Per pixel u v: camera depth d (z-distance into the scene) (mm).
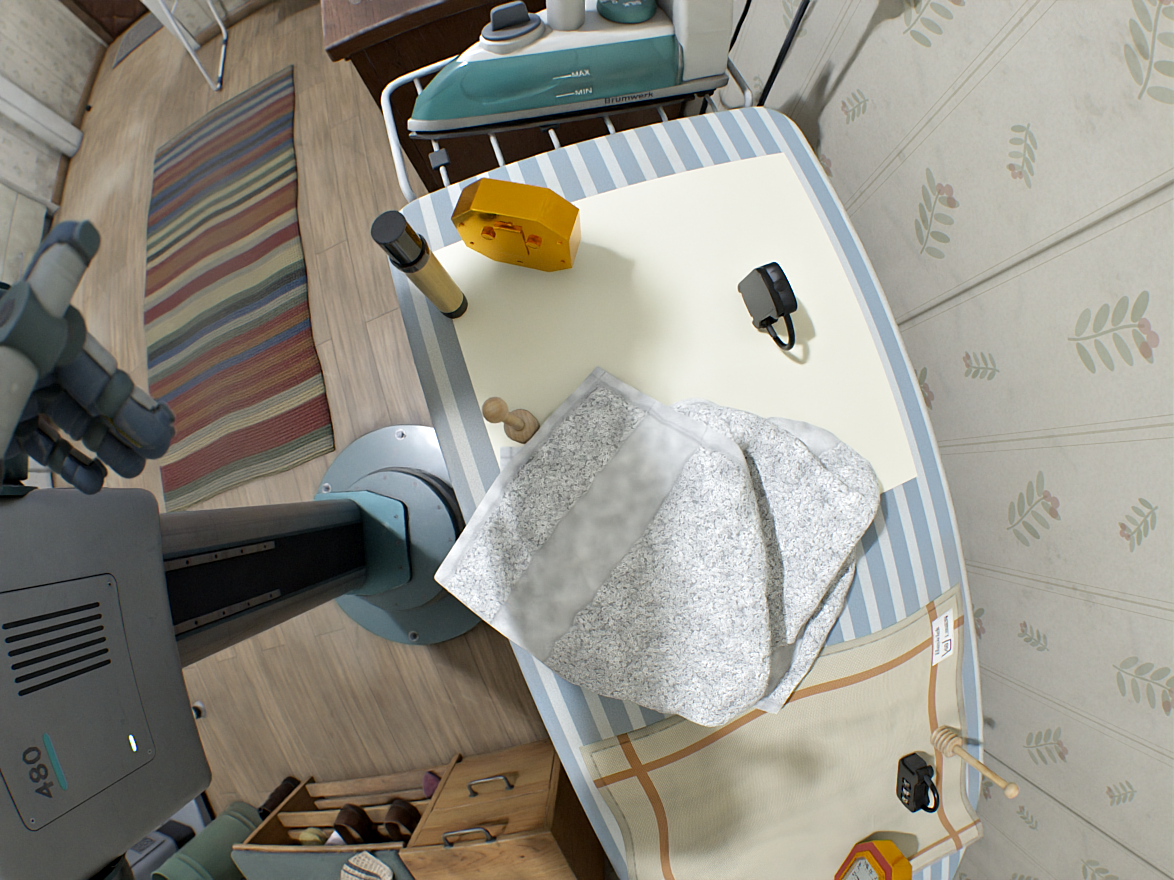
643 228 337
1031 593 332
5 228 921
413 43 407
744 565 261
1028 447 308
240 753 1166
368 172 1225
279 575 700
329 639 1180
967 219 292
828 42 330
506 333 335
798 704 325
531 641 302
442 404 335
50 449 99
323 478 1148
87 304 1224
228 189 1225
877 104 322
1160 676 173
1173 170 102
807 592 286
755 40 430
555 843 724
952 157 275
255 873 713
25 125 859
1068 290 222
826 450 311
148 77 1268
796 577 290
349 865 702
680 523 277
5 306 51
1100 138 143
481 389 334
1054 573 299
